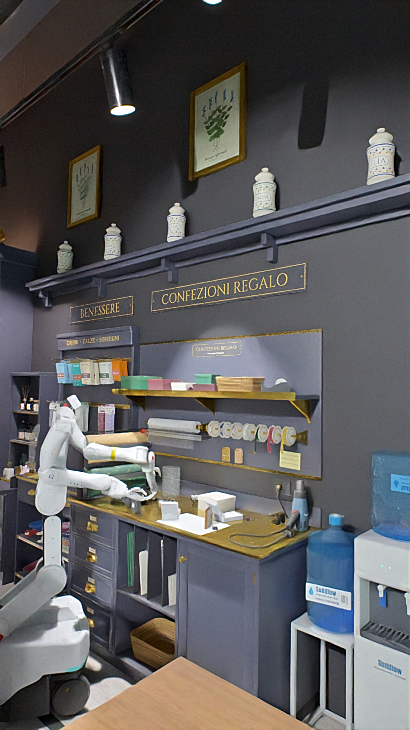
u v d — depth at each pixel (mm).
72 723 1181
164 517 2564
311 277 2583
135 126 3717
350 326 2415
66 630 2399
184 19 3395
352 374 2394
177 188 3350
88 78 4217
